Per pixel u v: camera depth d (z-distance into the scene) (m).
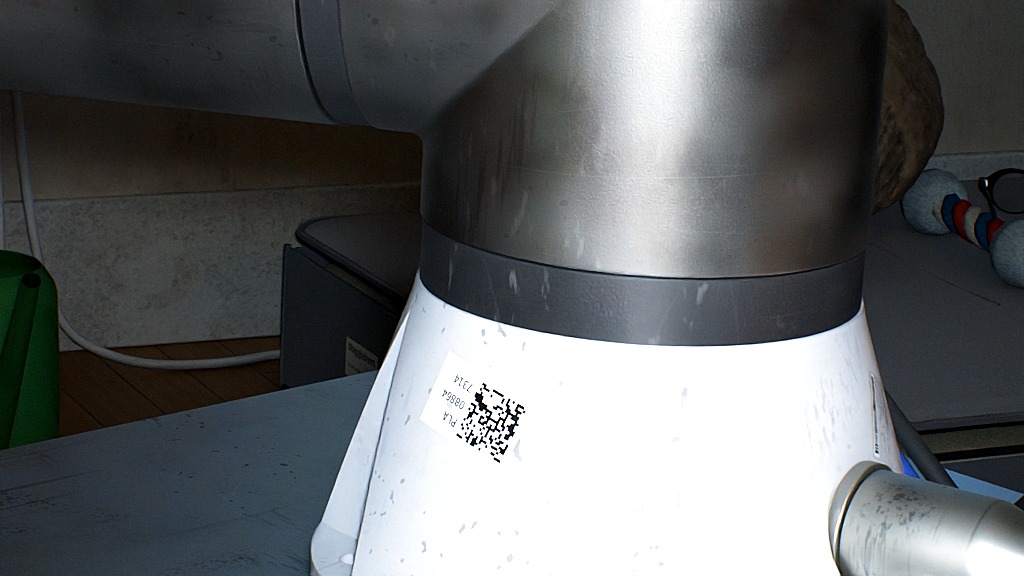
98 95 0.602
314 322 2.366
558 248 0.558
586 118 0.551
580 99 0.550
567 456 0.560
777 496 0.565
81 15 0.576
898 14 2.400
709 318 0.560
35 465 0.723
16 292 2.082
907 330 2.136
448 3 0.554
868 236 0.589
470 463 0.568
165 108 2.506
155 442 0.746
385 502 0.582
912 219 2.407
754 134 0.553
